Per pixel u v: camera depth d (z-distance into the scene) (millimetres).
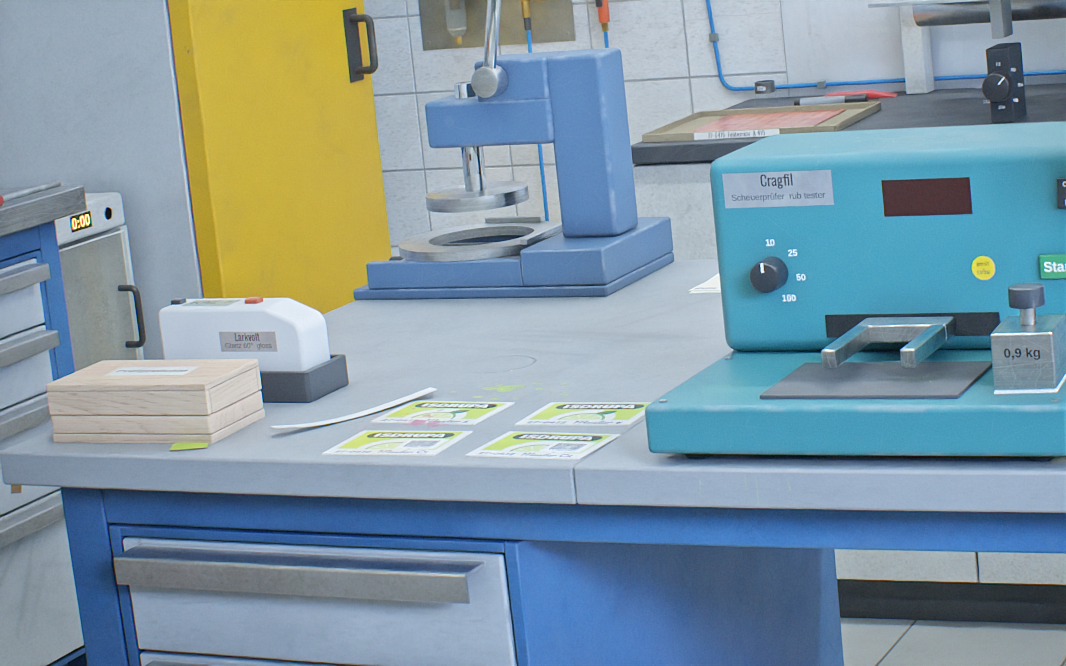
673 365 2080
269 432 1975
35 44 4232
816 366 1805
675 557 2142
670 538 1805
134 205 4199
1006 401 1650
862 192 1825
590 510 1828
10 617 3495
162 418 1964
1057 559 3829
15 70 4259
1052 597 3893
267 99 4306
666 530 1805
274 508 1946
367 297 2537
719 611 2231
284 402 2079
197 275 4169
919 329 1792
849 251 1837
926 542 1722
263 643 1970
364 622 1925
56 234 3648
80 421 1994
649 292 2427
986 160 1783
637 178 4020
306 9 4439
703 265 2548
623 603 2036
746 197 1863
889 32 4403
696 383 1802
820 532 1754
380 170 4669
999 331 1674
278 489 1883
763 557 2340
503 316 2377
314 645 1949
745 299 1878
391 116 4849
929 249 1811
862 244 1832
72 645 3629
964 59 4354
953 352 1817
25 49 4243
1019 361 1665
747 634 2294
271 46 4325
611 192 2472
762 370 1823
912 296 1822
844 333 1848
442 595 1851
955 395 1672
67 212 3600
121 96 4173
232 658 1992
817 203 1841
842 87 4457
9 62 4262
